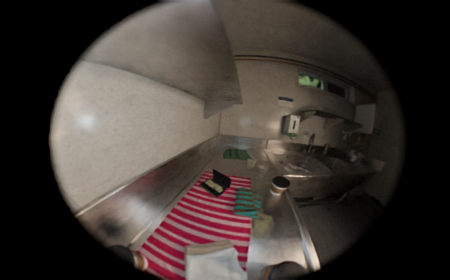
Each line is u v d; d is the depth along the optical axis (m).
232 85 0.306
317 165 0.694
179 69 0.171
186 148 0.521
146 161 0.254
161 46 0.071
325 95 0.711
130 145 0.192
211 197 0.325
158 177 0.289
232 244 0.120
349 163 0.567
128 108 0.164
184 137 0.487
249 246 0.112
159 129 0.306
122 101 0.139
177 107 0.381
